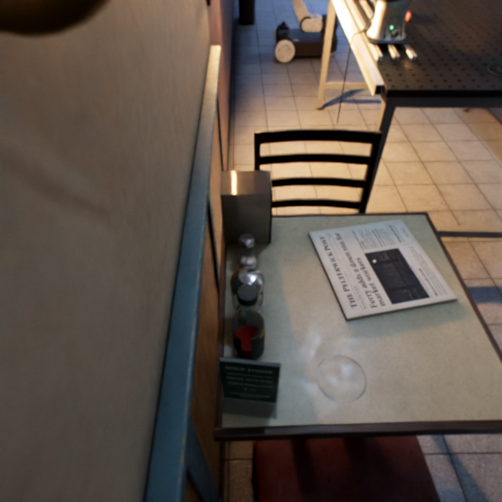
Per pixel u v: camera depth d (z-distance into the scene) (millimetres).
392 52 1485
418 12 1910
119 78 348
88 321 269
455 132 2866
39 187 209
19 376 187
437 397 715
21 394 189
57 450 223
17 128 190
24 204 194
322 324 828
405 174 2494
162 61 536
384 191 2369
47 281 215
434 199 2313
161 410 455
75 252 251
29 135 201
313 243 991
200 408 778
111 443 308
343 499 837
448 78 1356
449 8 1951
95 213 286
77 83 260
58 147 231
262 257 966
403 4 1471
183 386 475
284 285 903
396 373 749
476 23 1782
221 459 1215
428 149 2704
